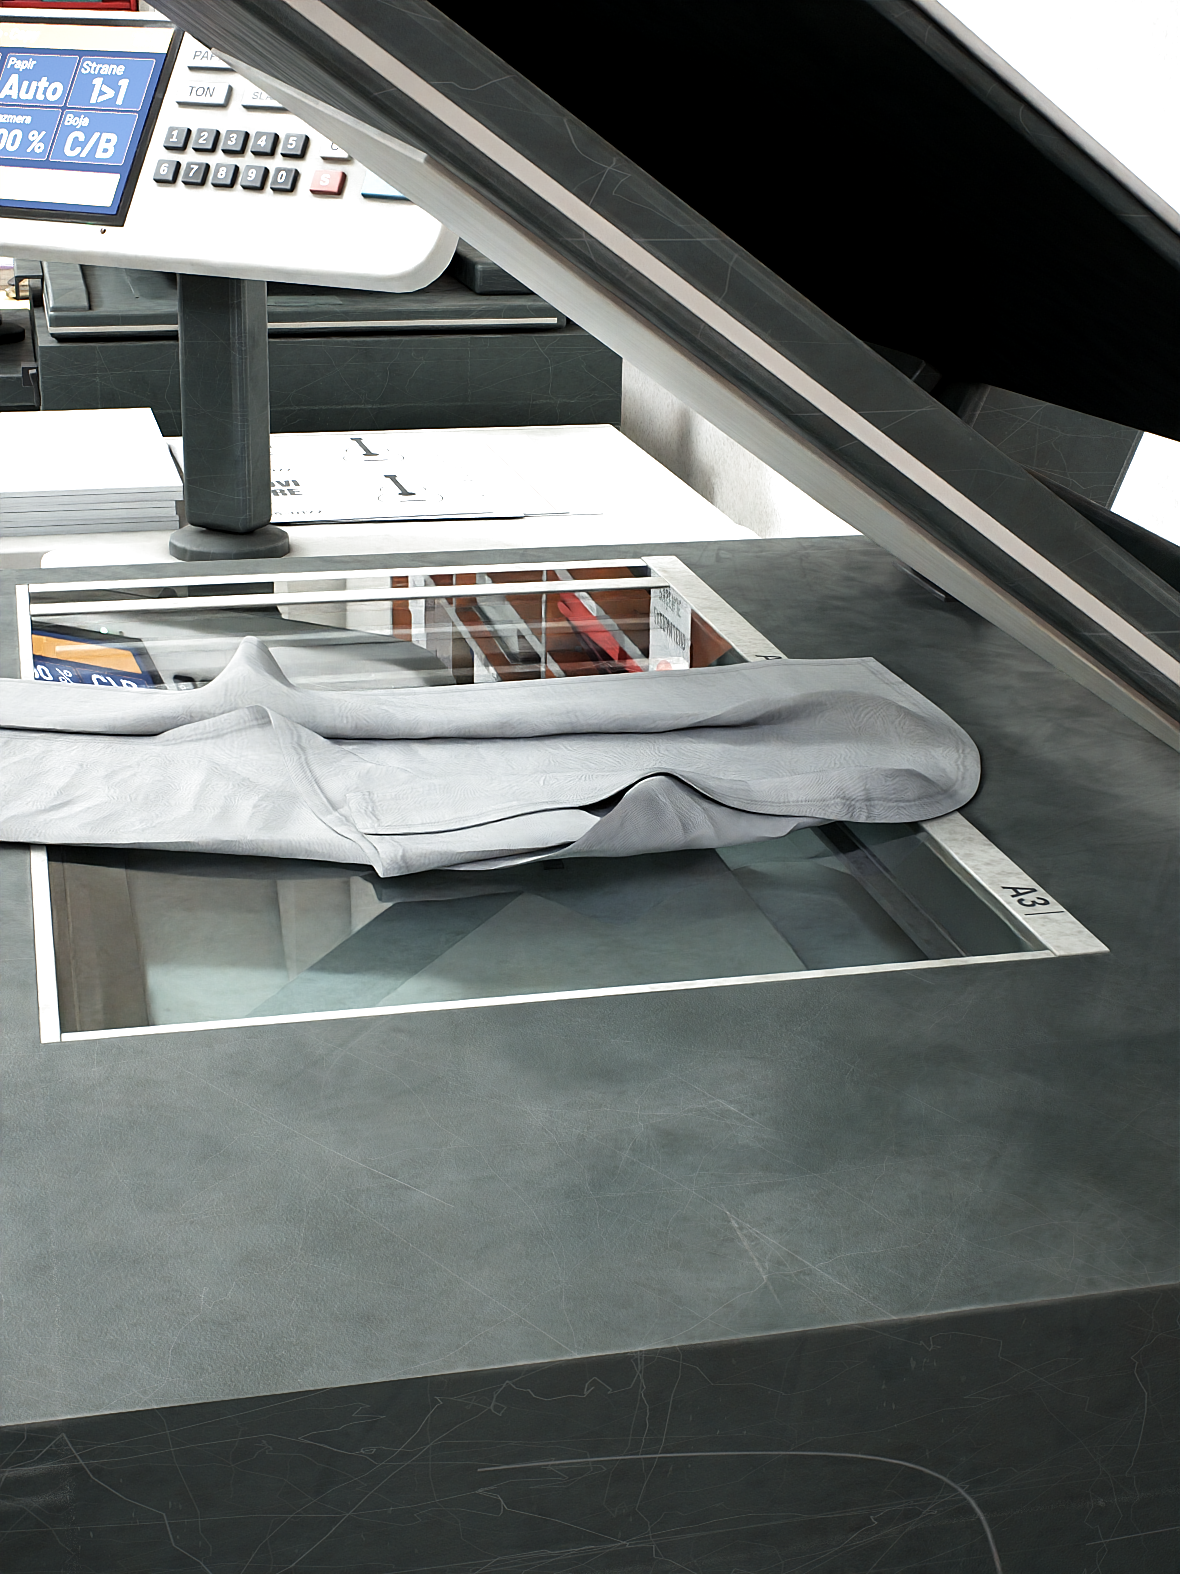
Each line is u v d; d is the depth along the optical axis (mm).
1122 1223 579
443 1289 545
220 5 523
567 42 829
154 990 781
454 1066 653
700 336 511
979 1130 623
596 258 499
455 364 2102
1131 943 743
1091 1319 551
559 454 1963
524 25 852
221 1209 577
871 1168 603
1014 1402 553
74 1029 742
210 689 912
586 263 501
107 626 1140
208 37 878
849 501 703
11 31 1480
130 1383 506
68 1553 505
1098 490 974
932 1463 554
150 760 882
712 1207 583
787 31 620
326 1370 513
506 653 1074
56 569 1151
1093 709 972
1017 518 543
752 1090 643
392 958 808
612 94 867
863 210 769
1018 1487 563
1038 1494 565
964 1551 565
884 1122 627
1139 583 556
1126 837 832
